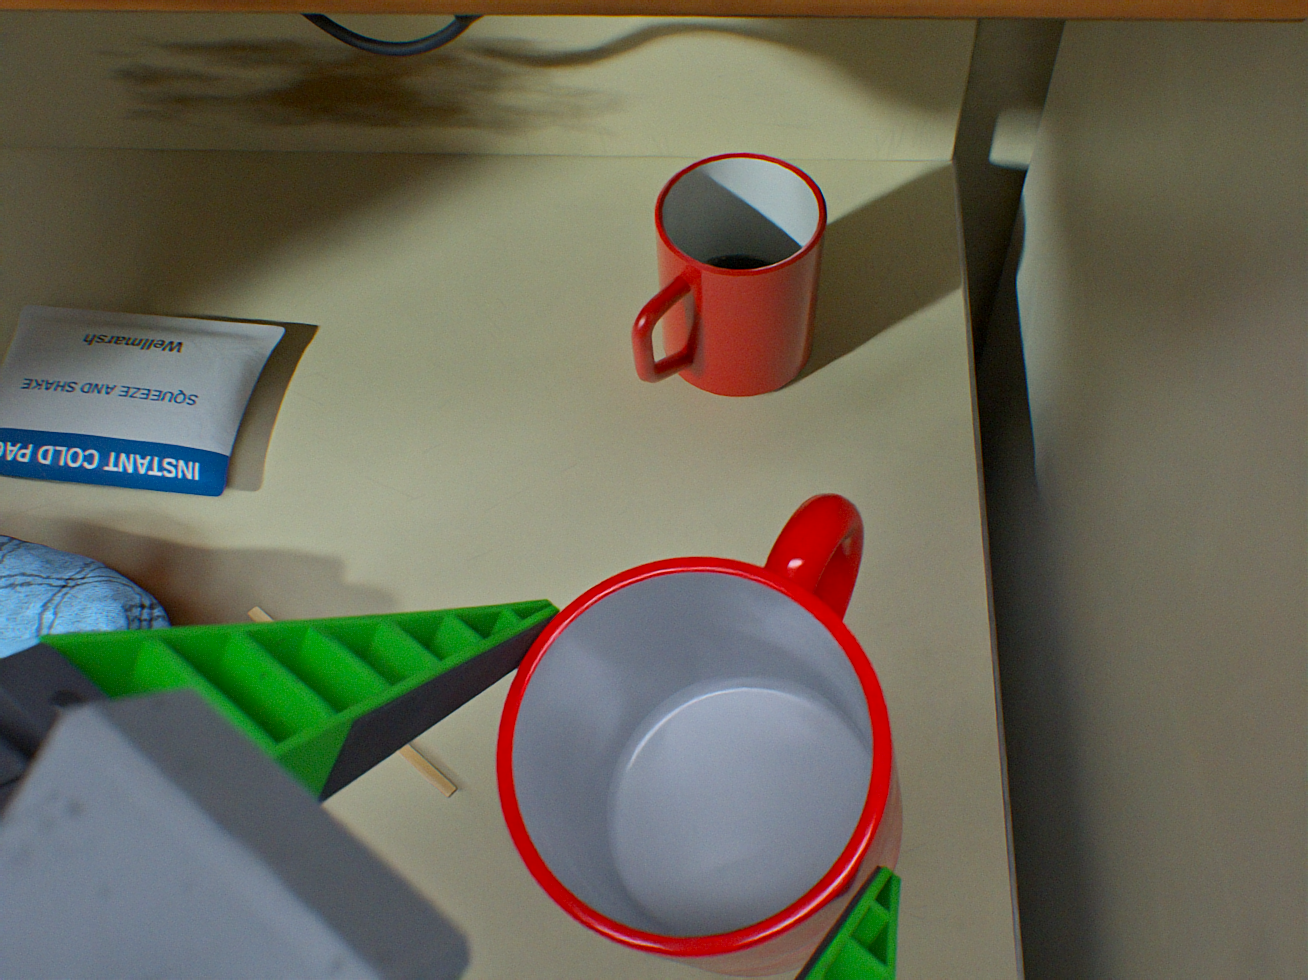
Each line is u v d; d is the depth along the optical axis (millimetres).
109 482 681
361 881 109
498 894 568
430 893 569
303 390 721
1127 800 520
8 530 680
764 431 694
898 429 691
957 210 773
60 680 208
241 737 118
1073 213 640
